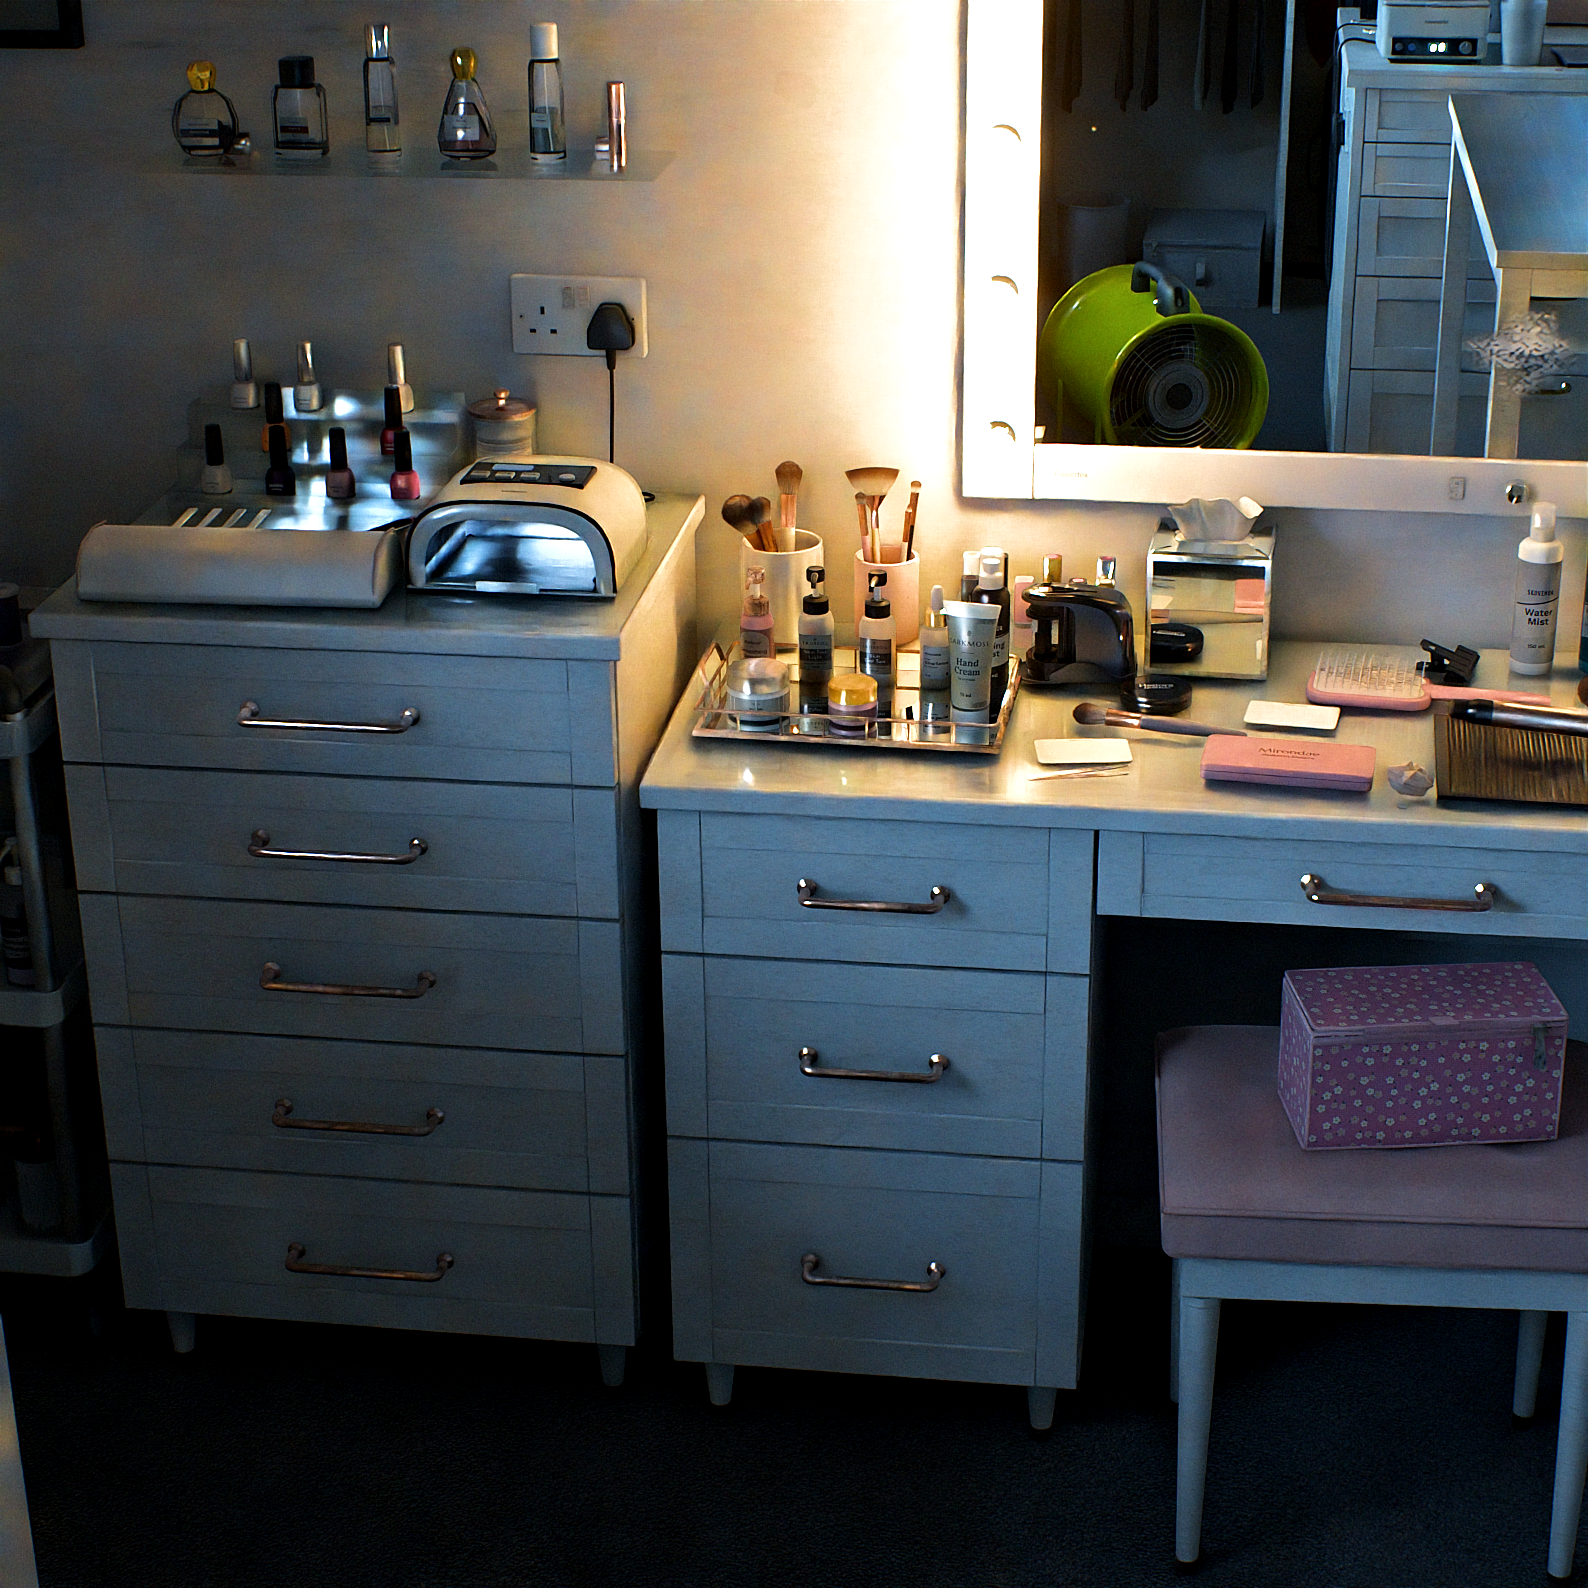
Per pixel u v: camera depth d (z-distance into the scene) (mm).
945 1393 3215
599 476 2945
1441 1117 2767
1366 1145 2772
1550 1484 3051
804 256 3105
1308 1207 2719
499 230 3141
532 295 3154
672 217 3109
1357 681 2998
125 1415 3189
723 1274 3049
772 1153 2982
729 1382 3157
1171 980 3365
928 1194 2978
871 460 3180
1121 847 2800
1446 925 2784
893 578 3125
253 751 2914
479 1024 2996
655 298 3146
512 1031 2994
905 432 3163
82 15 3115
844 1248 3016
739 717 2932
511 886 2931
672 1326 3341
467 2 3053
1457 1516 3004
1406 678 2995
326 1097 3058
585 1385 3236
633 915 2988
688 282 3134
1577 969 3289
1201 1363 2817
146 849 2977
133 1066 3074
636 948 3012
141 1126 3102
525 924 2945
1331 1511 3015
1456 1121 2769
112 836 2977
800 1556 2957
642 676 2976
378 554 2855
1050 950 2852
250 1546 2978
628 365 3178
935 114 3029
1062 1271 2987
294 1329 3341
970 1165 2955
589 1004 2969
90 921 3015
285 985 2967
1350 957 3323
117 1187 3135
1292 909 2800
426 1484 3072
